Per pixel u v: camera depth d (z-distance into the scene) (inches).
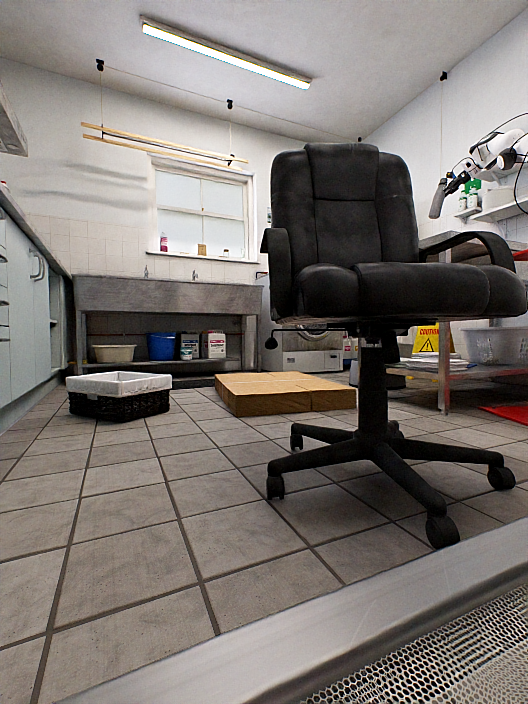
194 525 27.71
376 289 25.71
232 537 26.02
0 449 47.39
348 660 3.10
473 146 81.14
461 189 118.22
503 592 4.02
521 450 45.05
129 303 112.90
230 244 155.52
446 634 3.62
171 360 122.44
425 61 117.51
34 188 119.30
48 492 34.06
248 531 26.79
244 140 151.28
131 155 132.06
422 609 3.60
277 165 45.76
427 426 56.90
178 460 42.31
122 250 131.42
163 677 2.91
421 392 90.03
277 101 136.00
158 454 44.45
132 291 113.01
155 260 136.58
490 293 27.03
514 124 102.72
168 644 17.23
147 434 53.62
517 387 97.29
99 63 115.68
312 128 151.78
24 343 58.87
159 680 2.89
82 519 28.98
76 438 52.03
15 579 22.01
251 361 155.14
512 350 82.99
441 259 63.83
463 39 109.27
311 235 43.77
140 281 113.81
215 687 2.83
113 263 130.20
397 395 85.83
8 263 51.14
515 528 5.07
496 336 84.23
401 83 127.37
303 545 24.96
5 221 50.33
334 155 45.77
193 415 66.14
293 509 30.12
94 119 126.56
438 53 114.35
